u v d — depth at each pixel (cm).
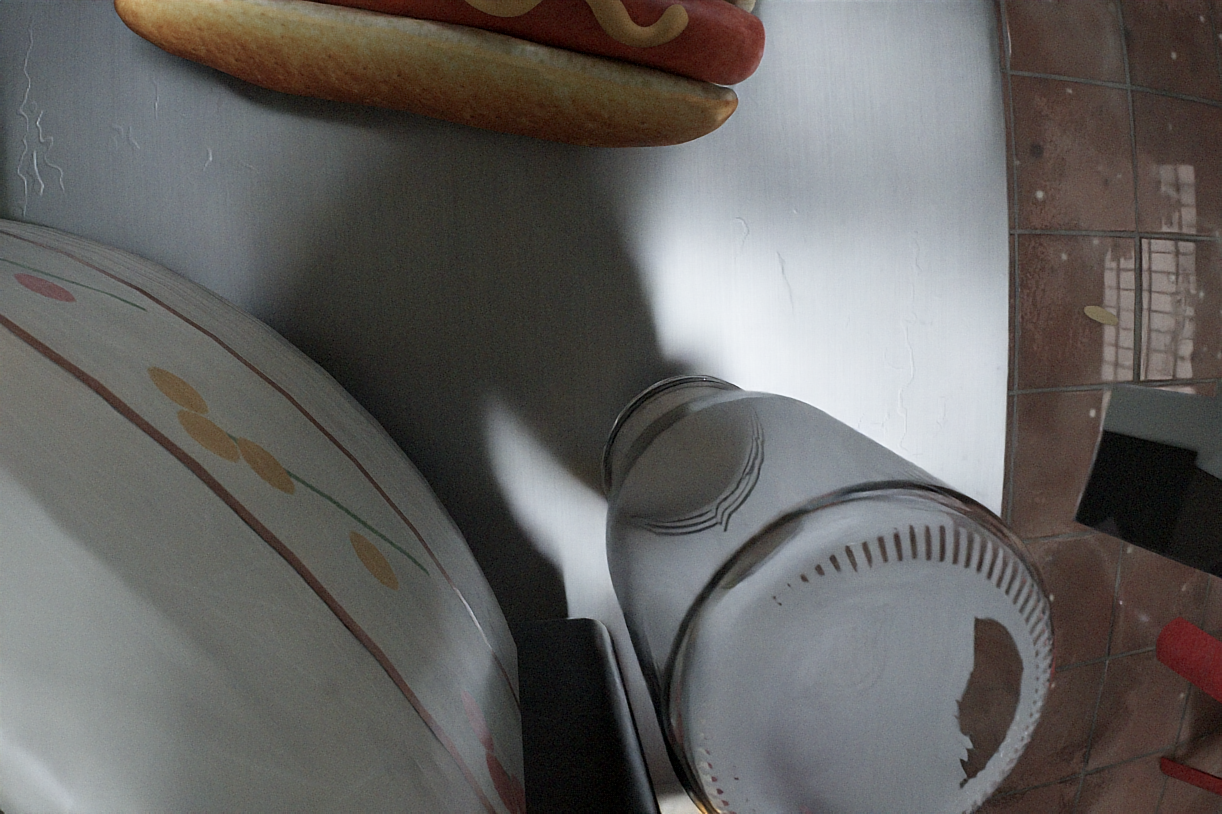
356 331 24.0
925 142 24.2
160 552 9.0
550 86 19.2
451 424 24.7
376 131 23.1
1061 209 106.4
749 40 18.7
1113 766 124.3
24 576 7.2
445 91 19.6
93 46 21.9
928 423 25.8
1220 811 130.5
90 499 8.7
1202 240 108.8
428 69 19.1
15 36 21.6
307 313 23.8
